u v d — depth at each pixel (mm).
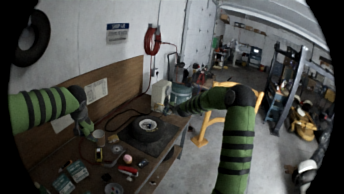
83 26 866
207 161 2035
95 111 1241
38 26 456
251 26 7606
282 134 2662
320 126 2245
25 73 539
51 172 666
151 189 1301
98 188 704
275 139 2512
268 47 7603
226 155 364
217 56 7506
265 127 2894
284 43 6926
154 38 1822
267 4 3008
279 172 1727
